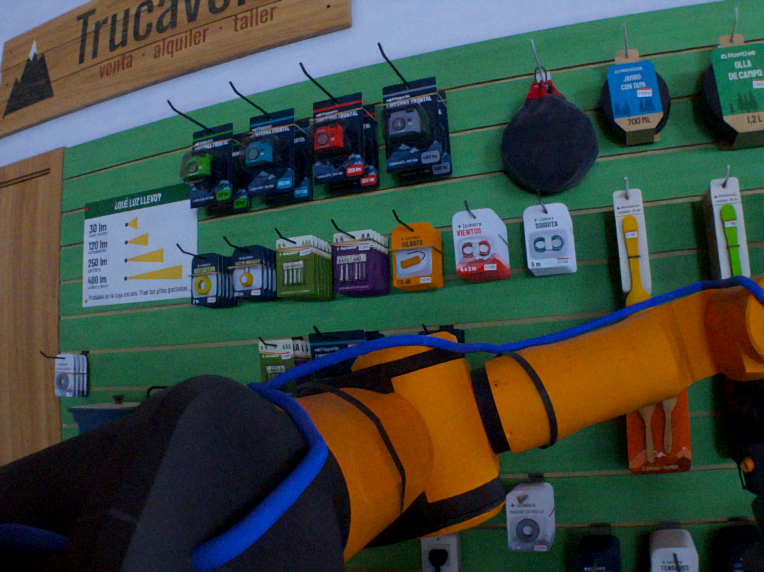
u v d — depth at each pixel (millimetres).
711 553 1041
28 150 1842
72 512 151
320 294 1273
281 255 1282
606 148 1193
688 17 1154
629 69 1097
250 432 187
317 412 296
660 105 1070
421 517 380
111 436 167
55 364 1574
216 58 1562
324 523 204
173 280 1534
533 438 433
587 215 1194
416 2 1398
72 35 1795
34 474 171
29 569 126
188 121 1576
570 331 475
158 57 1640
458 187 1295
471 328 1255
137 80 1659
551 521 1099
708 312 461
